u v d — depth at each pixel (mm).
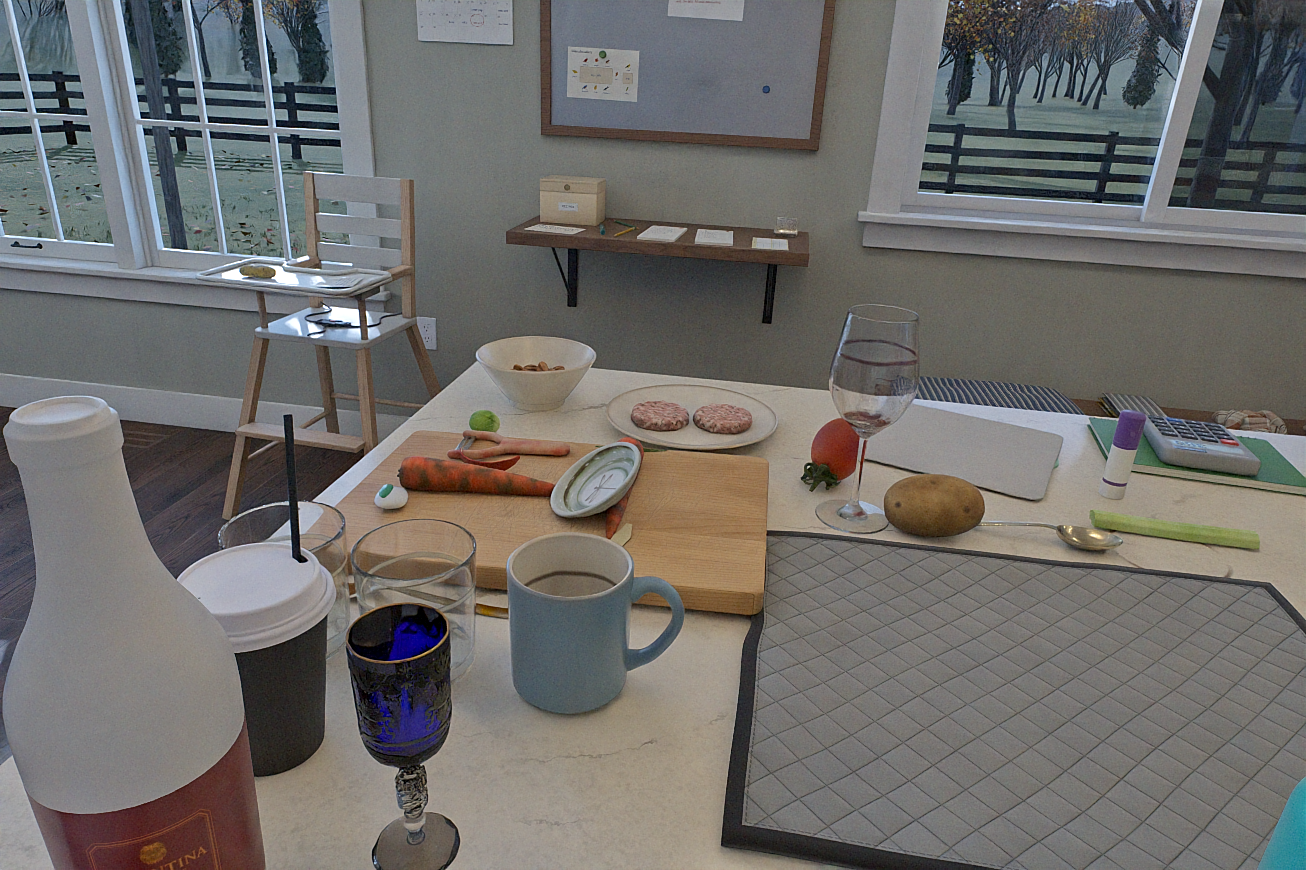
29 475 294
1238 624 702
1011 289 2595
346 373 3086
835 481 903
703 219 2668
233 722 356
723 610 680
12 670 318
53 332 3228
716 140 2552
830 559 766
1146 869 470
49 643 309
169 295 3066
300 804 497
